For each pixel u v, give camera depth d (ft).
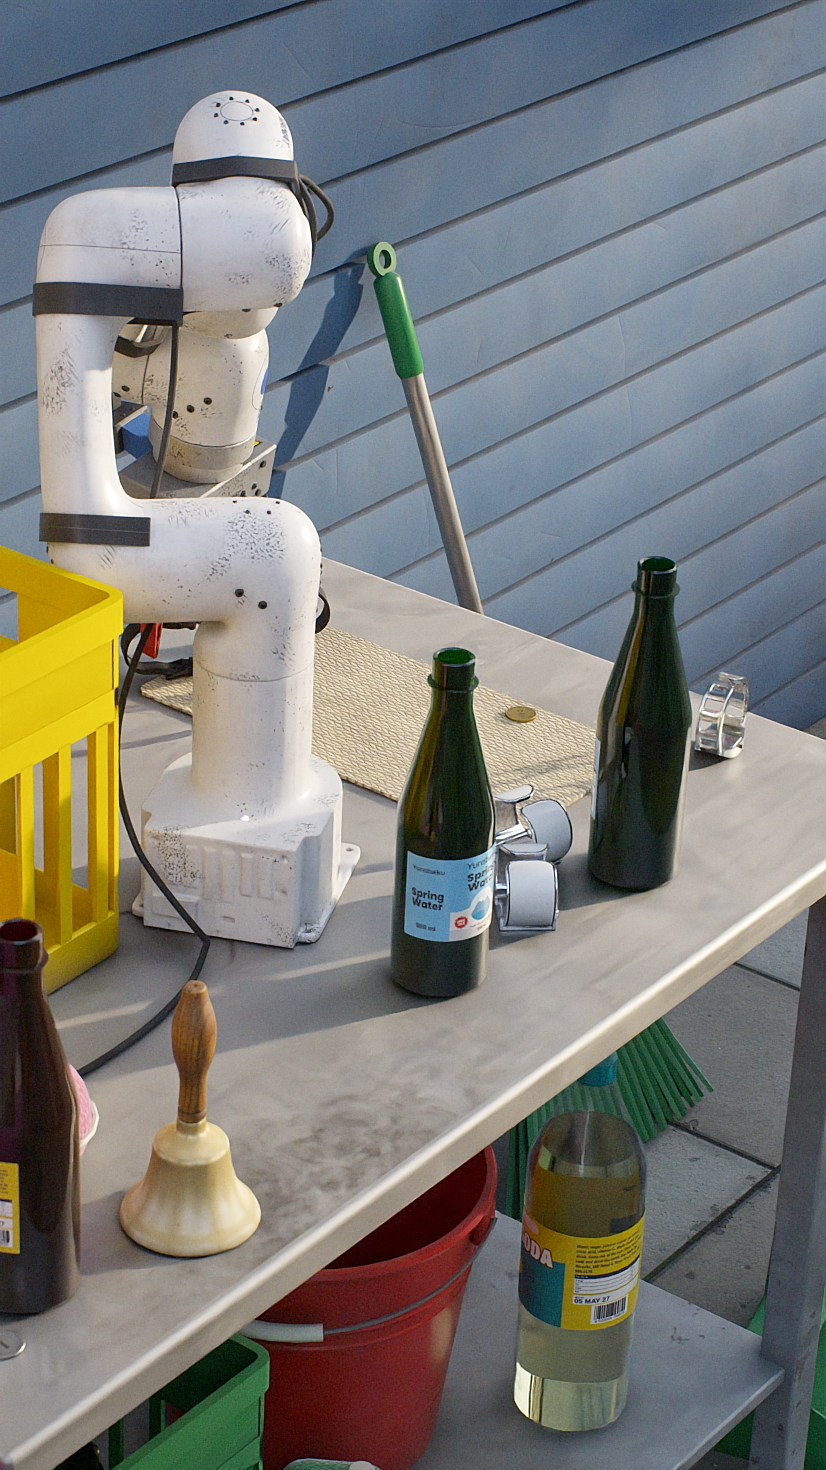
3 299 9.019
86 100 9.028
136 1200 6.580
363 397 10.486
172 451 8.108
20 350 9.124
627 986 7.427
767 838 8.025
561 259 11.189
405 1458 8.573
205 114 7.386
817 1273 8.934
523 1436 8.763
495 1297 9.267
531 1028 7.264
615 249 11.410
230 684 7.373
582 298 11.328
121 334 7.867
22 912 7.114
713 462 12.421
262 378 8.049
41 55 8.827
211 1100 6.977
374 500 10.732
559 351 11.331
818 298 12.673
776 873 7.883
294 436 10.264
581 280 11.289
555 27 10.702
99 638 7.020
